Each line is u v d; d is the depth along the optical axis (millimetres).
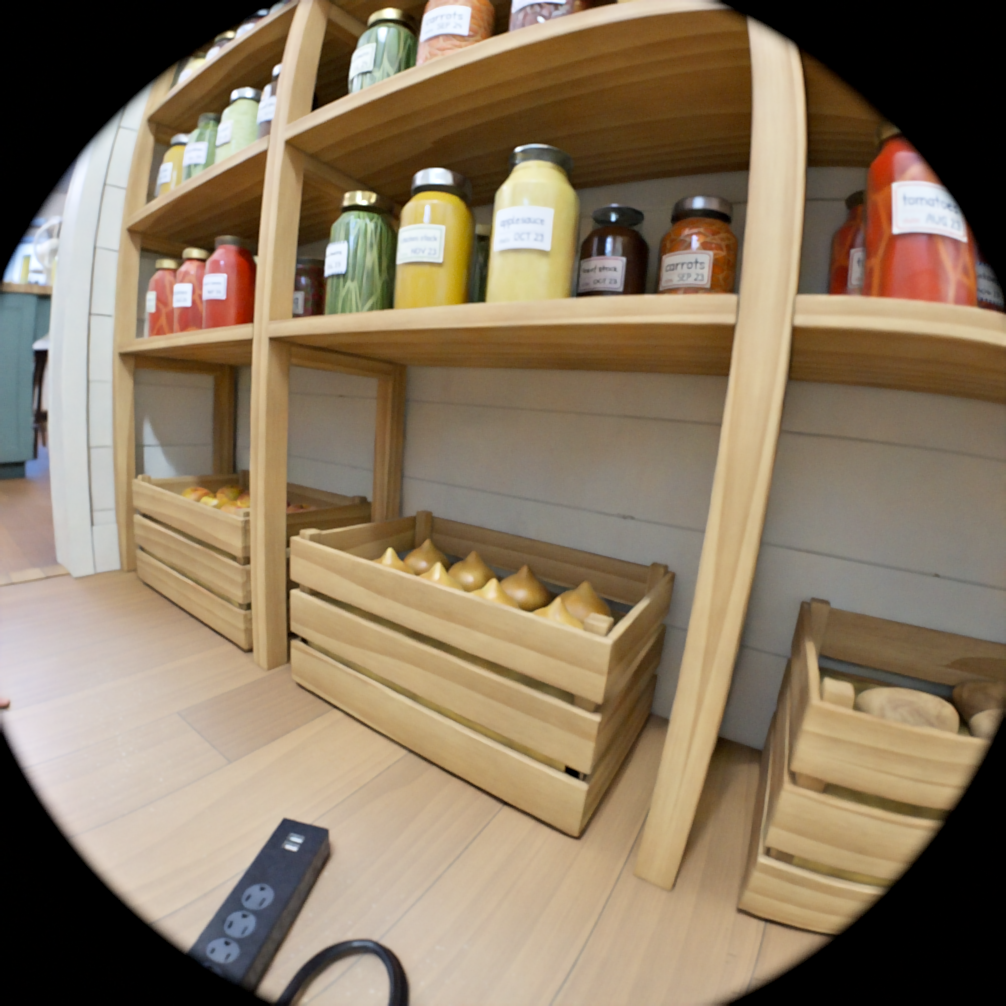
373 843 434
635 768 577
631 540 694
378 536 779
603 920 371
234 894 327
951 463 479
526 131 537
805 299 305
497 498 810
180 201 768
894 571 522
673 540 662
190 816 426
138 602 883
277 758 532
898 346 313
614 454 694
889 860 300
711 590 362
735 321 333
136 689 614
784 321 316
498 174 653
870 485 529
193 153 770
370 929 345
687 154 543
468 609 492
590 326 398
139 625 794
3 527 1200
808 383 554
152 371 1039
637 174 610
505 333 467
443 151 599
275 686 677
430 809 486
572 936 355
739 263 578
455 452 847
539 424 754
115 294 928
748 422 336
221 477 1111
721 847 455
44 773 419
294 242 631
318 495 1023
